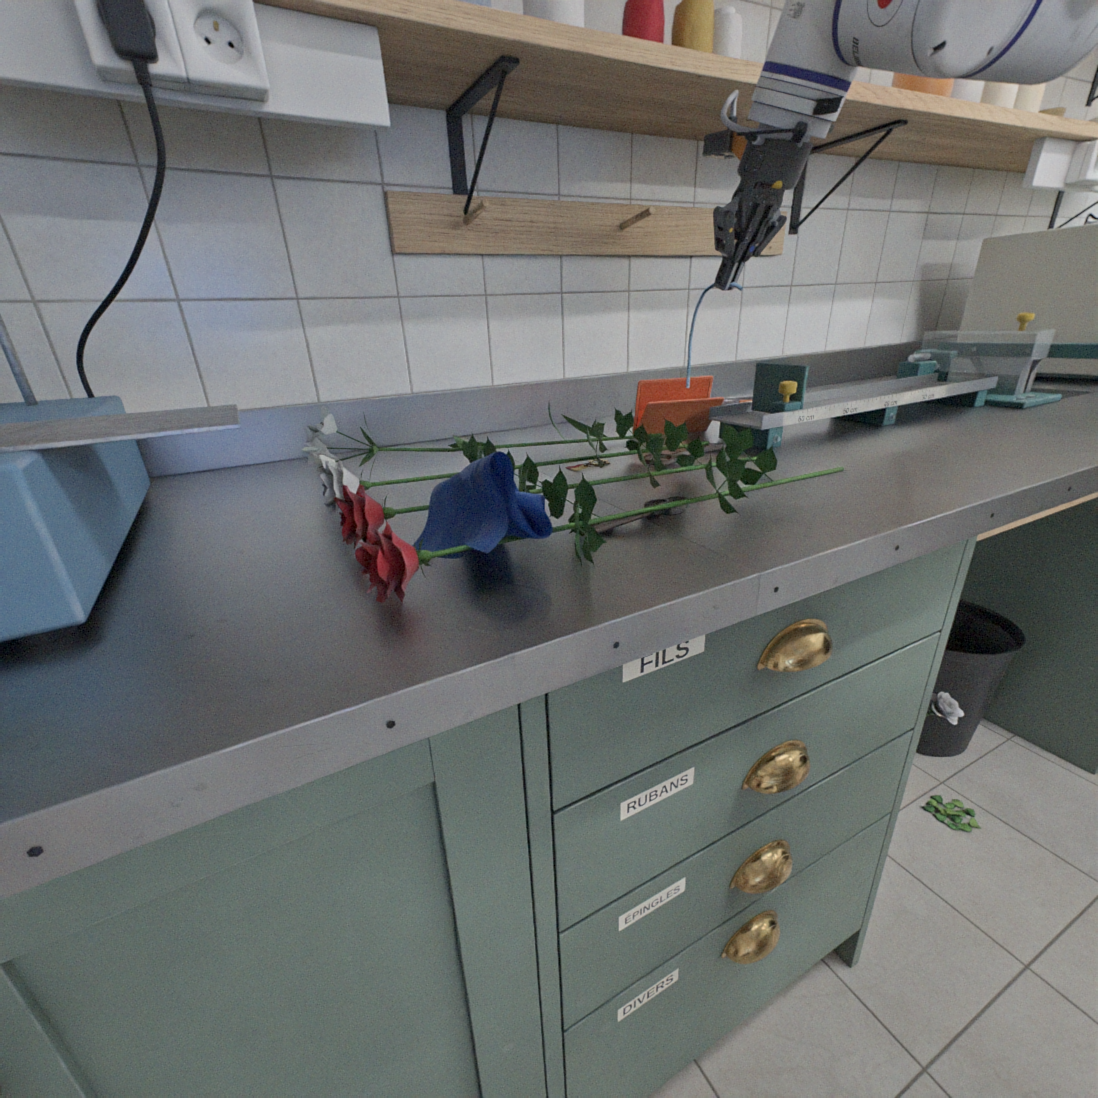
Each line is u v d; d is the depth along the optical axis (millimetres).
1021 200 1550
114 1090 376
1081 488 678
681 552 487
